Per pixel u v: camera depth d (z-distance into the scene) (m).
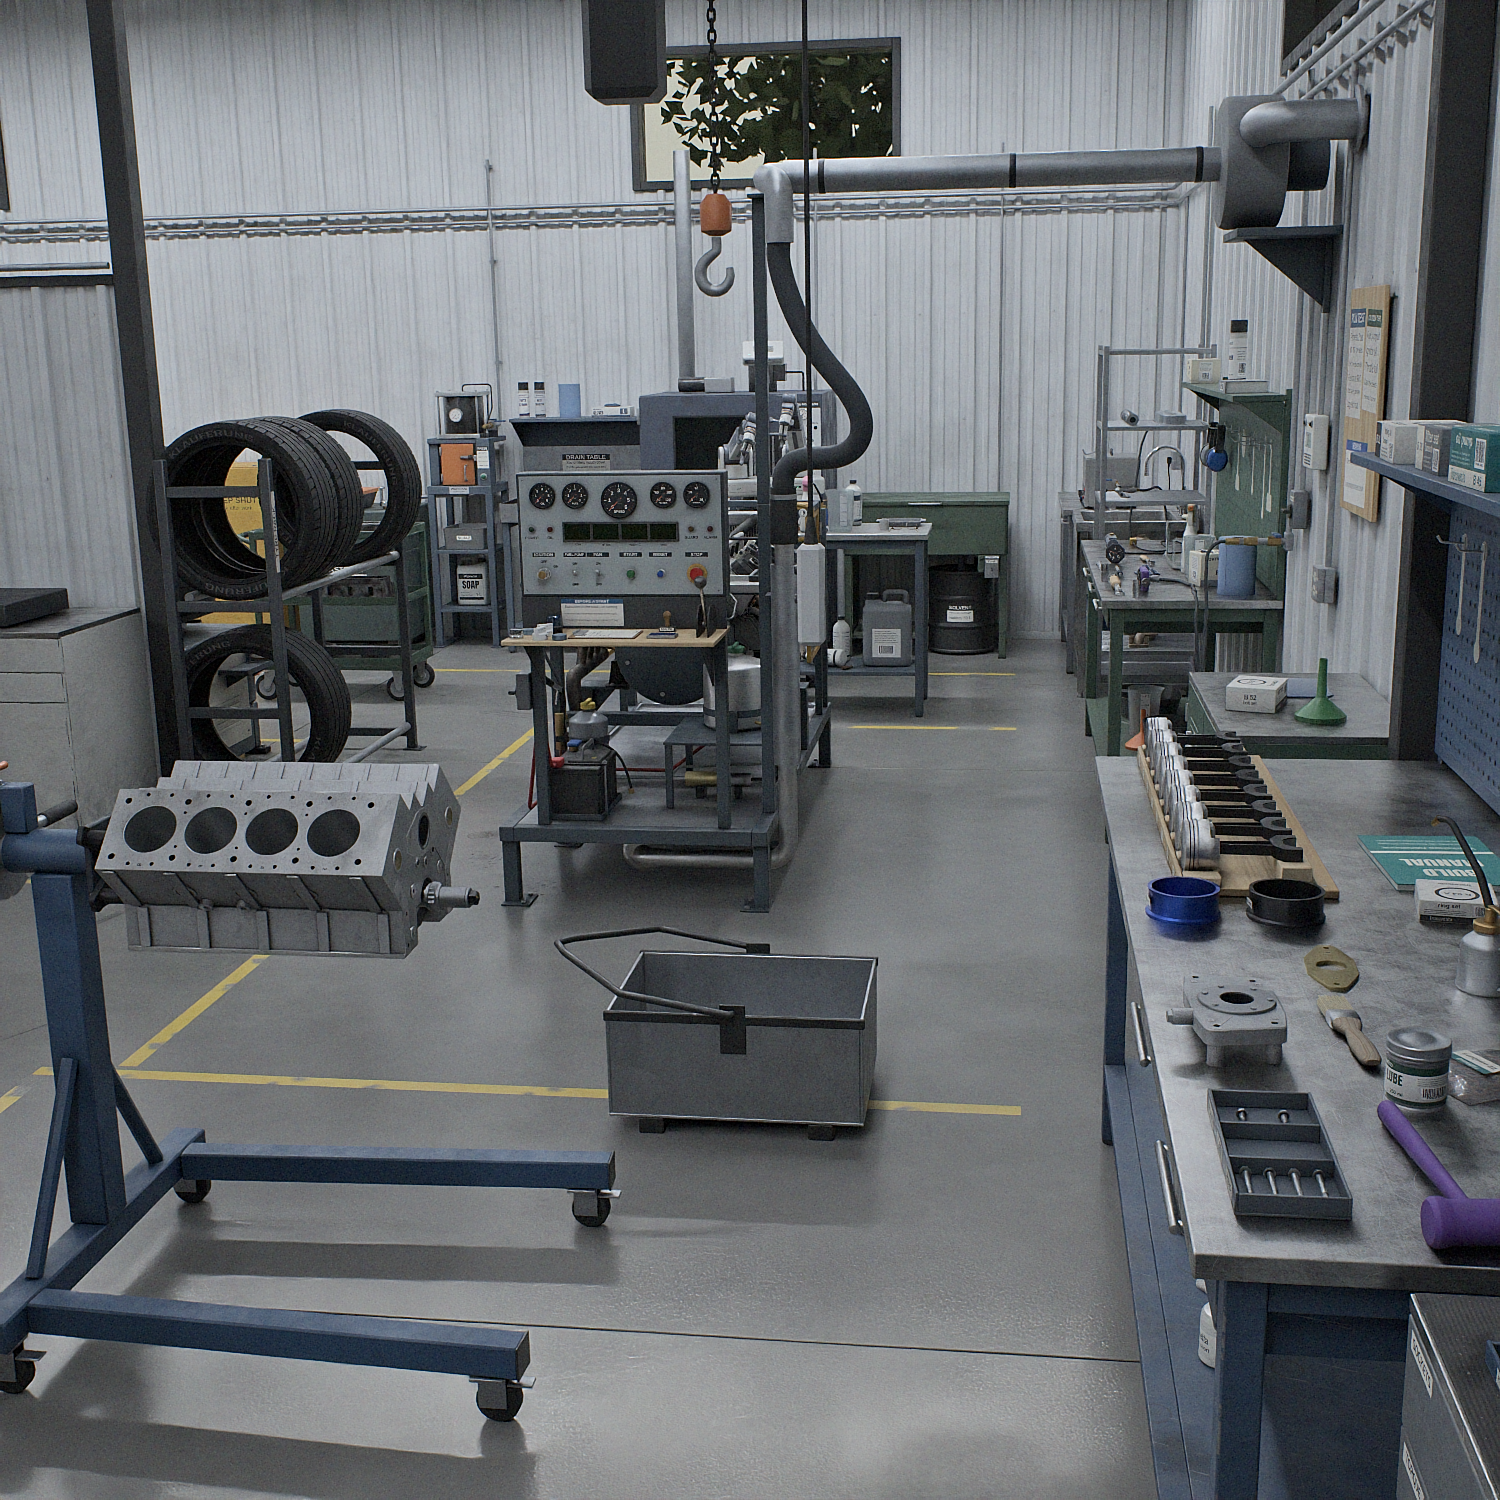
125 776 6.809
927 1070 4.475
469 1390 3.139
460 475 10.708
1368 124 4.867
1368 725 4.161
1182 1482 2.537
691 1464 2.920
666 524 5.488
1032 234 10.300
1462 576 3.588
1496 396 3.523
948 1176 3.907
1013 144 10.209
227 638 6.742
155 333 11.164
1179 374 9.749
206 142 10.839
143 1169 3.668
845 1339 3.277
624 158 10.526
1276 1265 1.779
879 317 10.518
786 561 5.562
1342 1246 1.796
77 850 3.261
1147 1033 2.390
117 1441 3.011
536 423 10.903
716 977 4.476
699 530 5.484
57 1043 3.358
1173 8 9.912
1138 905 2.881
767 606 5.745
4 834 3.315
